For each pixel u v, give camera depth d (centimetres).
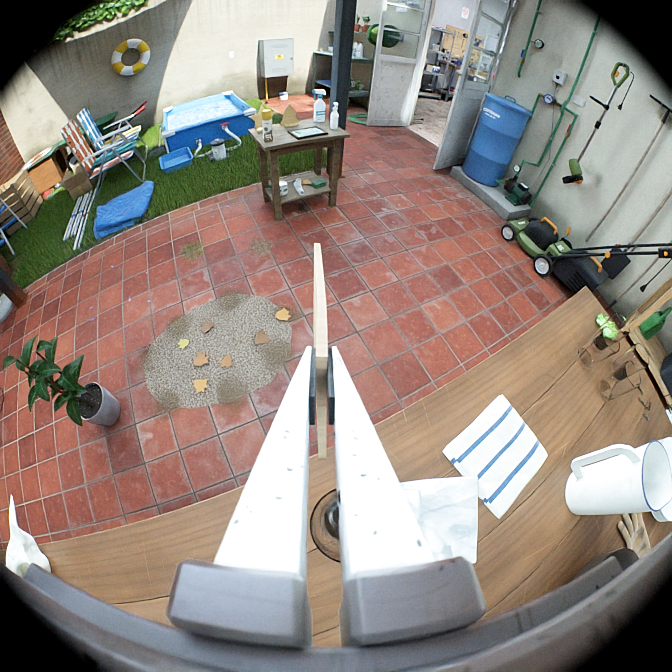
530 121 169.2
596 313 65.1
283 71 315.6
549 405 49.8
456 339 145.5
